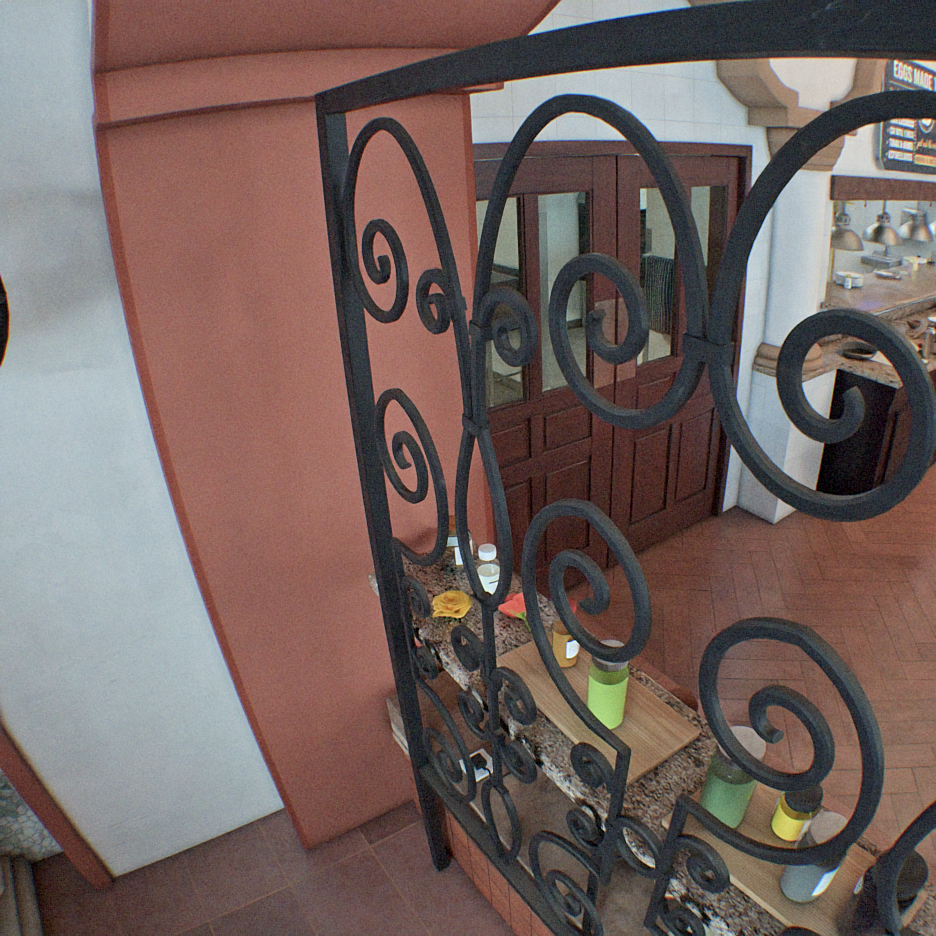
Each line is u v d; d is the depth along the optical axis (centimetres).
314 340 147.8
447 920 184.0
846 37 33.8
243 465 148.6
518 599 147.9
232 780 205.8
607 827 94.4
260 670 171.0
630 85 243.1
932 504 384.8
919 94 32.5
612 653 80.1
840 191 349.0
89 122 118.6
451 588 160.6
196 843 206.0
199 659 183.4
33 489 140.0
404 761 217.9
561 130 233.9
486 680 114.9
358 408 124.7
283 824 217.0
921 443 40.5
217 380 137.9
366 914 185.8
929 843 185.9
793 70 280.2
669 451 344.5
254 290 135.4
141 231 117.0
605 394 300.7
